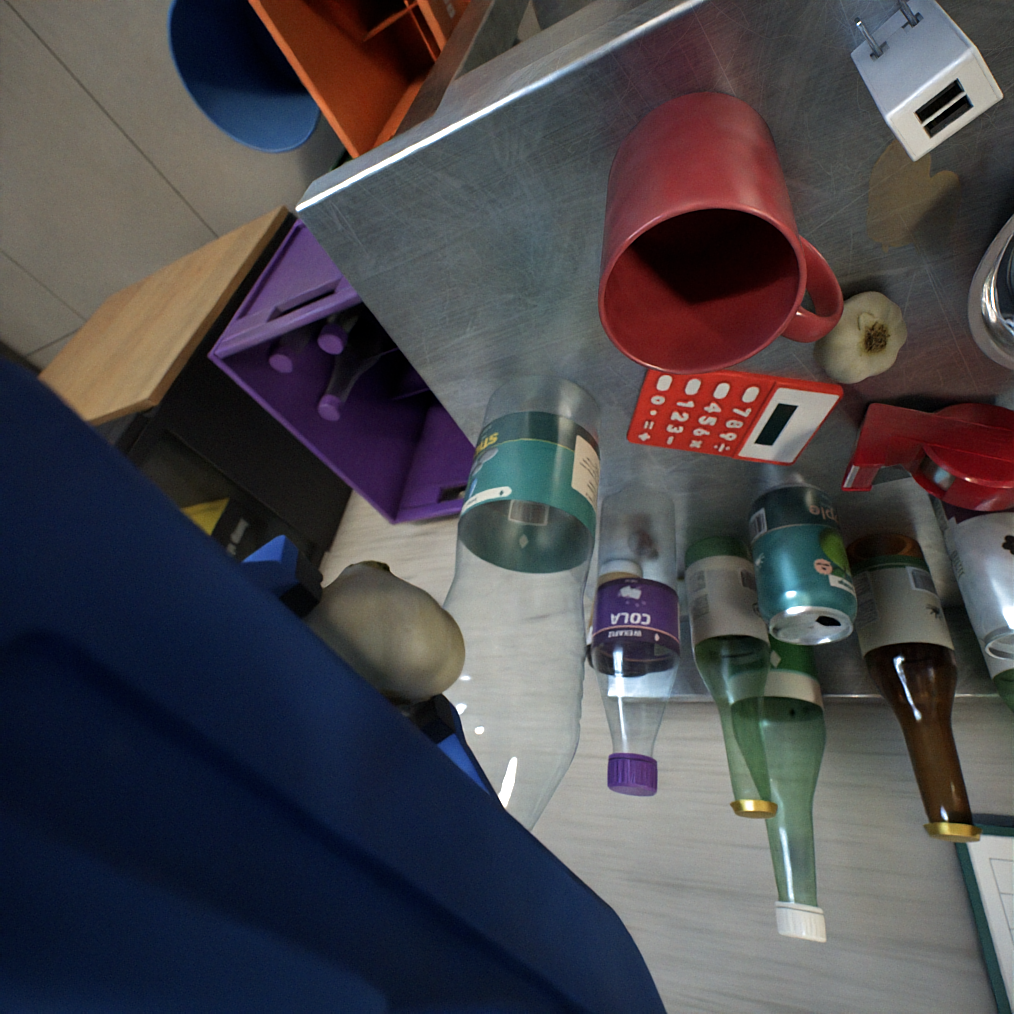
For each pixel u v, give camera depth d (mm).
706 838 586
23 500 60
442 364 417
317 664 94
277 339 826
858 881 516
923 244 299
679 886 573
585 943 122
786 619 416
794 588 407
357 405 958
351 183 319
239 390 1005
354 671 107
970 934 468
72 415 78
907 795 535
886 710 580
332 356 923
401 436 1052
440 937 82
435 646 137
